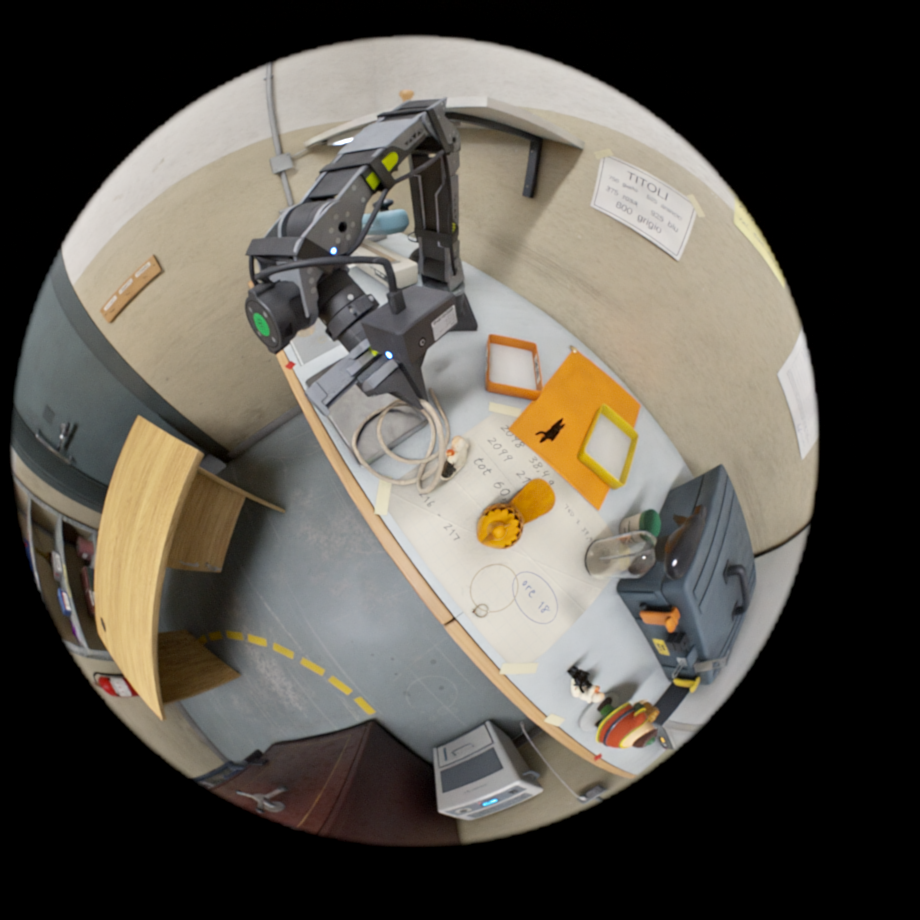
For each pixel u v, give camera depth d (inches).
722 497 7.31
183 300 22.88
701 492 9.15
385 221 16.78
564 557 12.73
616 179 6.95
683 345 11.28
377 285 24.30
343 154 5.64
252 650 34.78
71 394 13.51
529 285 22.27
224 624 36.63
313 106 9.02
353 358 9.83
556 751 14.97
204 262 21.22
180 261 18.19
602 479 14.40
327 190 6.00
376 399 17.48
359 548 45.96
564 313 20.84
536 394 16.56
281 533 46.89
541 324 21.40
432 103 4.07
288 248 5.92
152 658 10.38
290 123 10.42
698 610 4.91
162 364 26.68
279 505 49.49
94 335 12.28
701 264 5.91
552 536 13.35
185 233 15.59
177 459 22.28
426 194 10.54
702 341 9.36
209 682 21.85
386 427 16.52
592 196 9.96
